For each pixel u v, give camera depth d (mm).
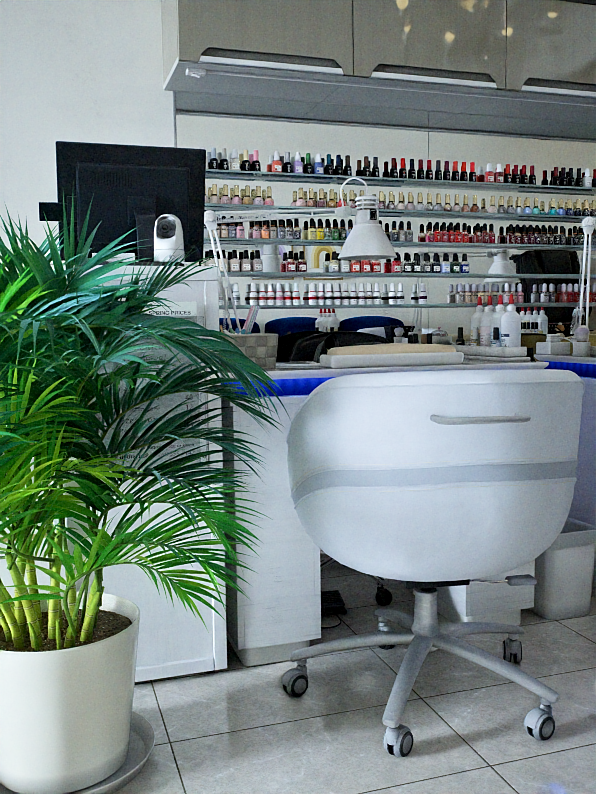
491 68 2777
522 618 2375
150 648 1957
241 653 2086
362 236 2392
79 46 2658
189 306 1893
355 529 1599
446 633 1889
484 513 1563
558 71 2861
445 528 1563
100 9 2669
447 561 1600
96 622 1635
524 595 2287
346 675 2008
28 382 1382
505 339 2294
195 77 2617
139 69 2725
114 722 1539
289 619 2065
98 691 1493
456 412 1502
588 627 2299
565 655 2109
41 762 1475
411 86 2751
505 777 1550
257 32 2511
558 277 3301
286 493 2032
